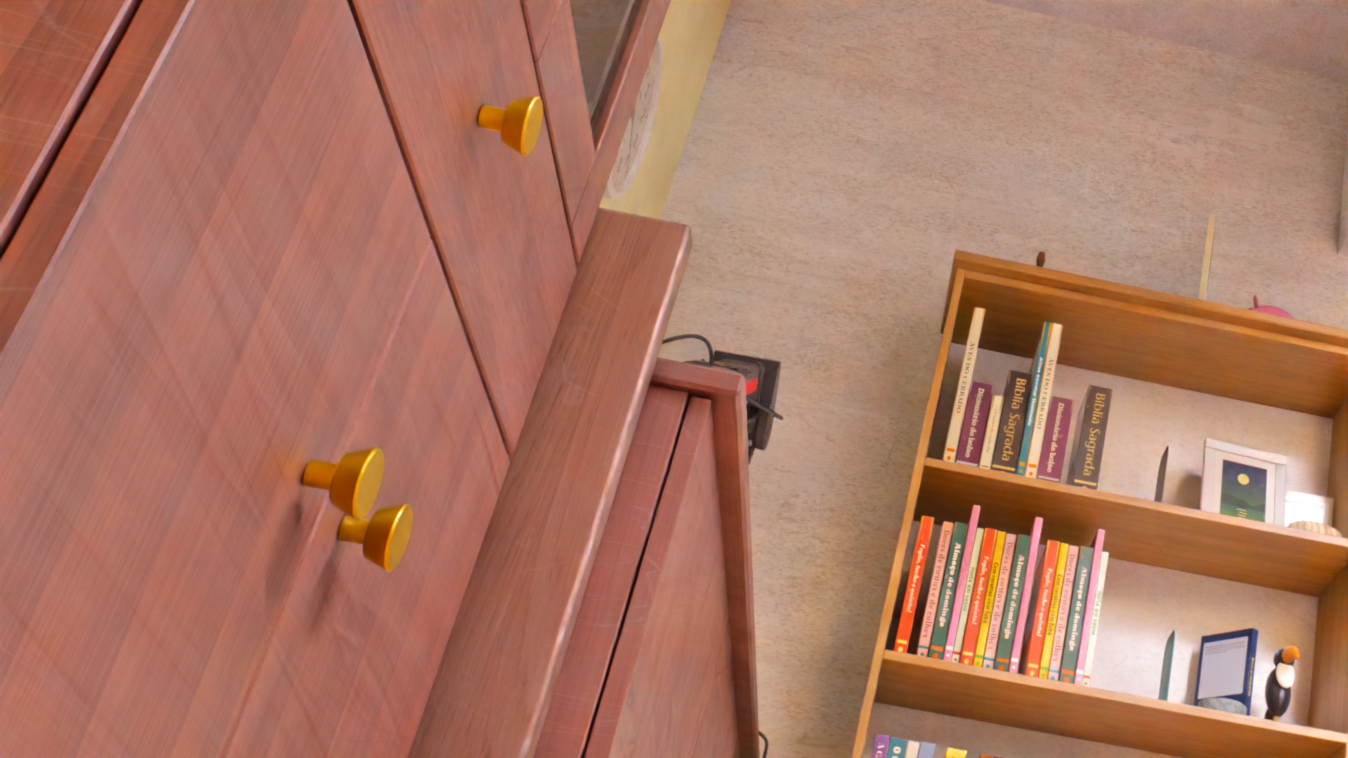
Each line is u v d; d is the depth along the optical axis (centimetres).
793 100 365.0
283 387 72.1
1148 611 323.3
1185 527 308.9
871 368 338.1
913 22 380.4
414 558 96.1
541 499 114.5
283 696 79.8
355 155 74.7
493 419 106.7
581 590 113.3
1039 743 307.8
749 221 349.1
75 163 53.8
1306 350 326.4
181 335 61.7
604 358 120.1
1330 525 329.7
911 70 374.1
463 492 103.3
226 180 62.7
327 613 83.5
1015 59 380.4
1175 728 295.2
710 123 358.6
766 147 358.2
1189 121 380.6
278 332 70.4
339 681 87.5
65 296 53.2
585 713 114.1
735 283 341.8
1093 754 308.5
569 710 114.0
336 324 76.7
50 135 53.9
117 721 63.1
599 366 119.7
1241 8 376.9
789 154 358.4
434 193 86.3
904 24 379.7
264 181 66.0
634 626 117.6
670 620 129.4
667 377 125.5
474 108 89.9
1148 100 381.4
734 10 373.5
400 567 93.8
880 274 348.6
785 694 304.7
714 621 159.7
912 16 381.1
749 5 374.8
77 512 56.8
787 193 353.8
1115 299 322.4
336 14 69.5
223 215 63.0
